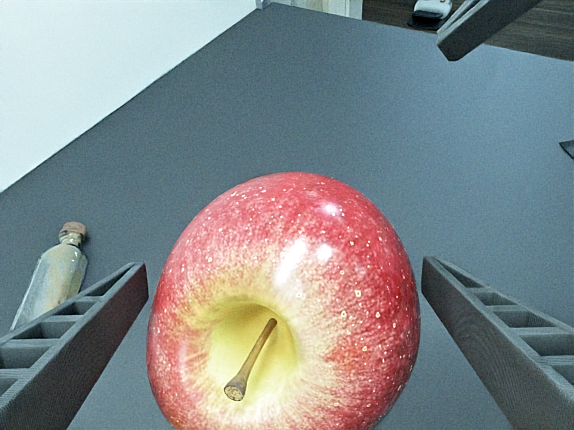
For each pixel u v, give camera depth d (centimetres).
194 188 50.9
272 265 8.6
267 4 81.9
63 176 54.6
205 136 57.3
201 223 10.2
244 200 10.0
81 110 58.7
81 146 58.4
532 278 39.0
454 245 42.1
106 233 47.4
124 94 63.8
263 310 10.7
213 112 60.8
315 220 9.1
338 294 8.6
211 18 73.1
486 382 7.4
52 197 52.1
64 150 58.1
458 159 50.0
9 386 5.9
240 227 9.3
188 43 70.8
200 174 52.4
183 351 9.1
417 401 33.0
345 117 57.2
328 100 60.1
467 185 47.2
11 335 7.0
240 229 9.3
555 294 37.7
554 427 5.6
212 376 9.3
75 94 57.0
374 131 54.7
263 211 9.4
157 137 58.1
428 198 46.4
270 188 10.1
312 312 8.4
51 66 52.8
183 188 51.0
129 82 63.8
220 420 8.9
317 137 55.0
